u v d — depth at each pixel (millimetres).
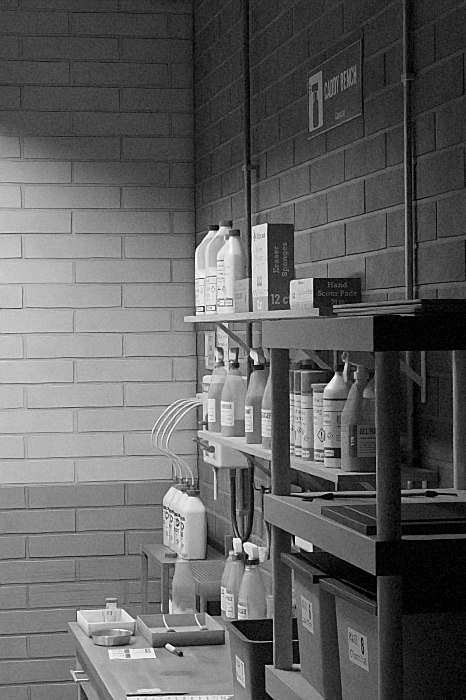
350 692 3050
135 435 7047
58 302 6981
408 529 2845
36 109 6959
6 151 6935
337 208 4806
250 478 5855
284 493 3541
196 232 7065
